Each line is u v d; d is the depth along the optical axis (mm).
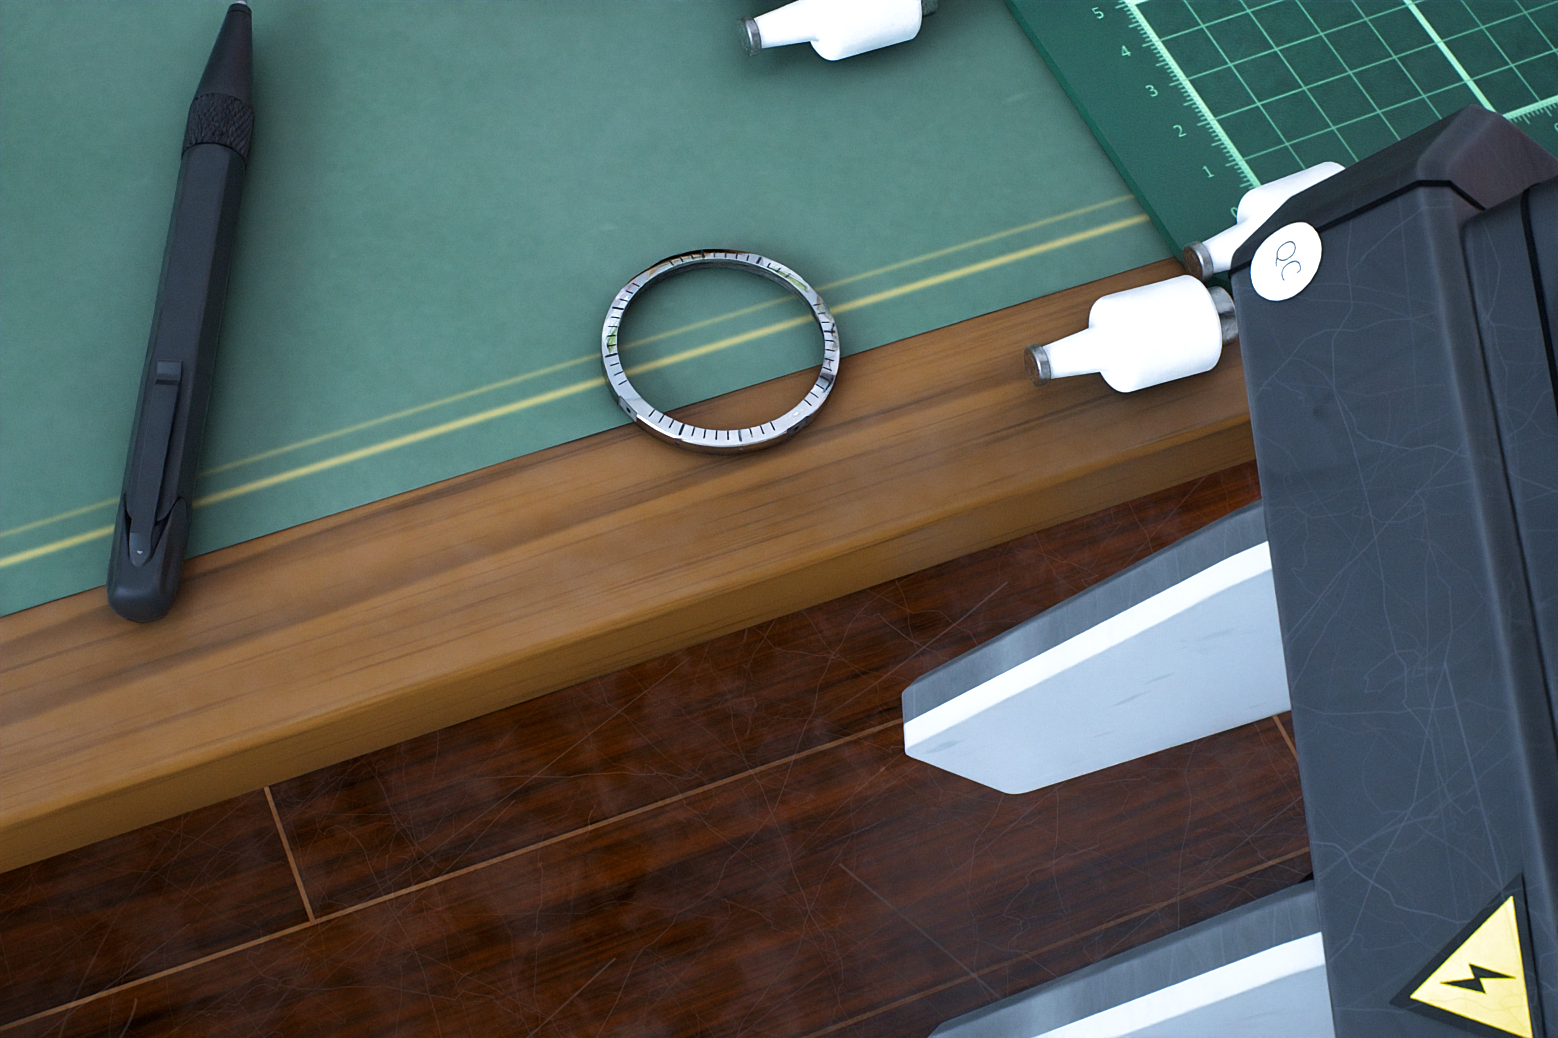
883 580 448
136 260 452
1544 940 214
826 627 1269
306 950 1169
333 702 412
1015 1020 272
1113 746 299
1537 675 225
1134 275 465
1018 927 1196
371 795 1209
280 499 430
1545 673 225
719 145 473
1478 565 230
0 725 406
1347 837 231
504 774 1219
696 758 1229
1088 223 469
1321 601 241
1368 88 486
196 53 476
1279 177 474
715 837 1209
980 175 473
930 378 450
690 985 1172
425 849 1197
